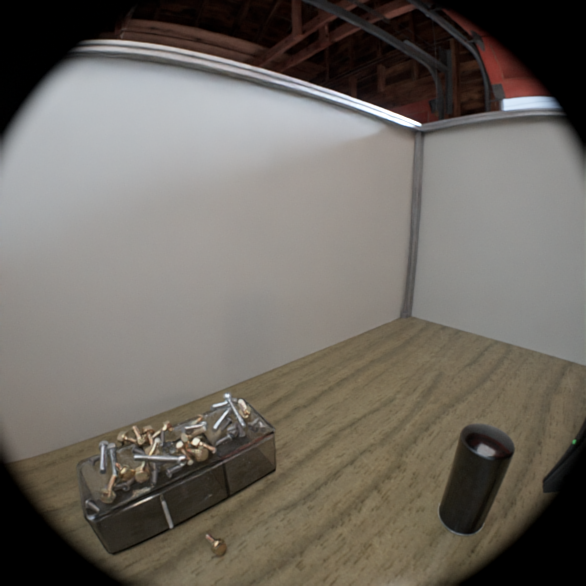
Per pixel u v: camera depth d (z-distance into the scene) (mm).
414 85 2472
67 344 408
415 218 894
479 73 2068
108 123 380
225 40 2414
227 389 600
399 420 492
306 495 359
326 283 727
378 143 741
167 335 505
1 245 331
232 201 528
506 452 253
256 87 506
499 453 253
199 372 559
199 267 516
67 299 398
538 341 693
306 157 609
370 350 756
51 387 403
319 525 317
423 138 833
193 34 2259
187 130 452
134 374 482
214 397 574
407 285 964
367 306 856
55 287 385
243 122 507
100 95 364
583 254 577
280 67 2944
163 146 435
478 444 266
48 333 389
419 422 484
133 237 439
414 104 2481
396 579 248
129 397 484
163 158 440
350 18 1512
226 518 327
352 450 432
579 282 595
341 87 3256
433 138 811
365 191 746
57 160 352
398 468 393
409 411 514
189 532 307
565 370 597
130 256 442
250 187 544
